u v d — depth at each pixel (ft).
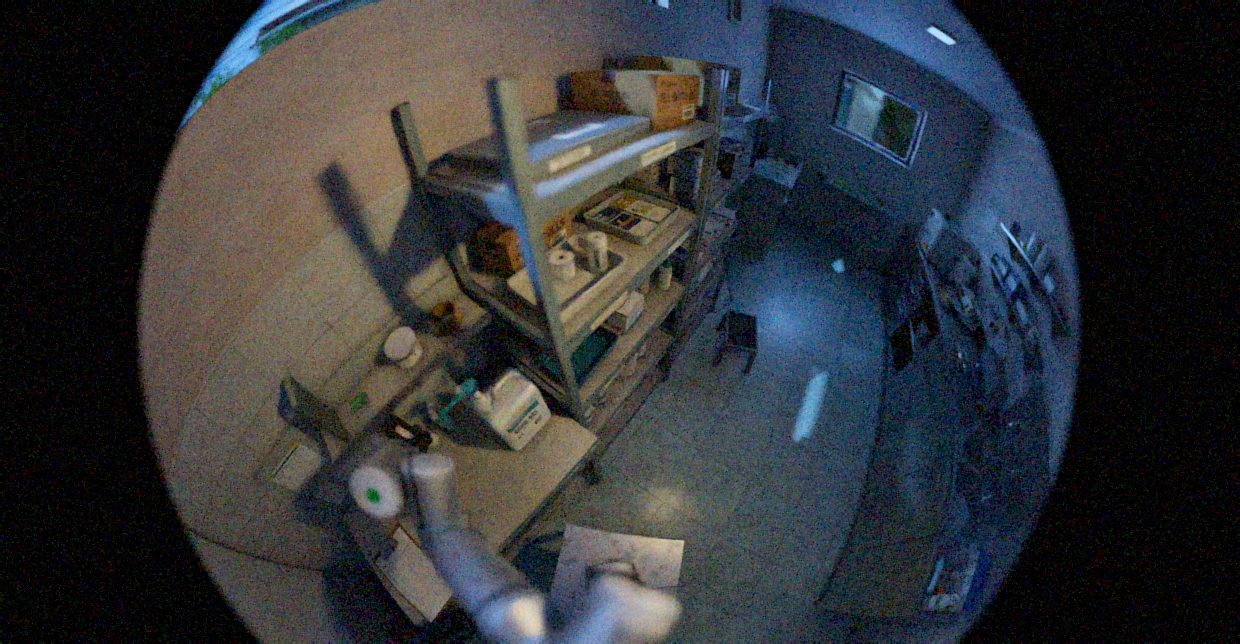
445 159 2.014
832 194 9.111
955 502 1.758
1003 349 2.148
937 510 1.782
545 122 2.049
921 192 6.025
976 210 3.608
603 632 0.573
